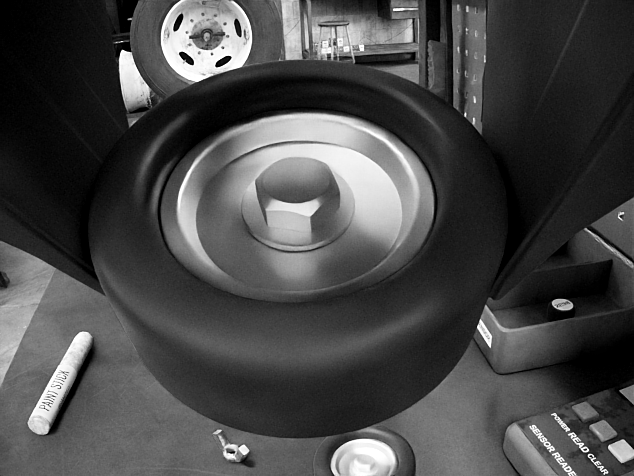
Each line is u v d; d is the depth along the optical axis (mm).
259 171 90
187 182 84
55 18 73
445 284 66
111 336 515
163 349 64
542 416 356
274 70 94
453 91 1053
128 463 372
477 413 406
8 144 63
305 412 68
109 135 89
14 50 64
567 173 58
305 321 62
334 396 65
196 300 64
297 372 61
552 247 75
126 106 4930
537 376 437
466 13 942
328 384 62
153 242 71
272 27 3652
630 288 492
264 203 78
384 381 66
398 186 87
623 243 604
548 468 317
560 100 59
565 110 58
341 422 72
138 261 68
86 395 439
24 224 67
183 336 62
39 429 392
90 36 83
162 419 414
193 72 3775
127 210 73
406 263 74
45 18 71
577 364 446
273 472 365
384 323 62
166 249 72
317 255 79
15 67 64
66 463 370
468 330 74
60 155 74
